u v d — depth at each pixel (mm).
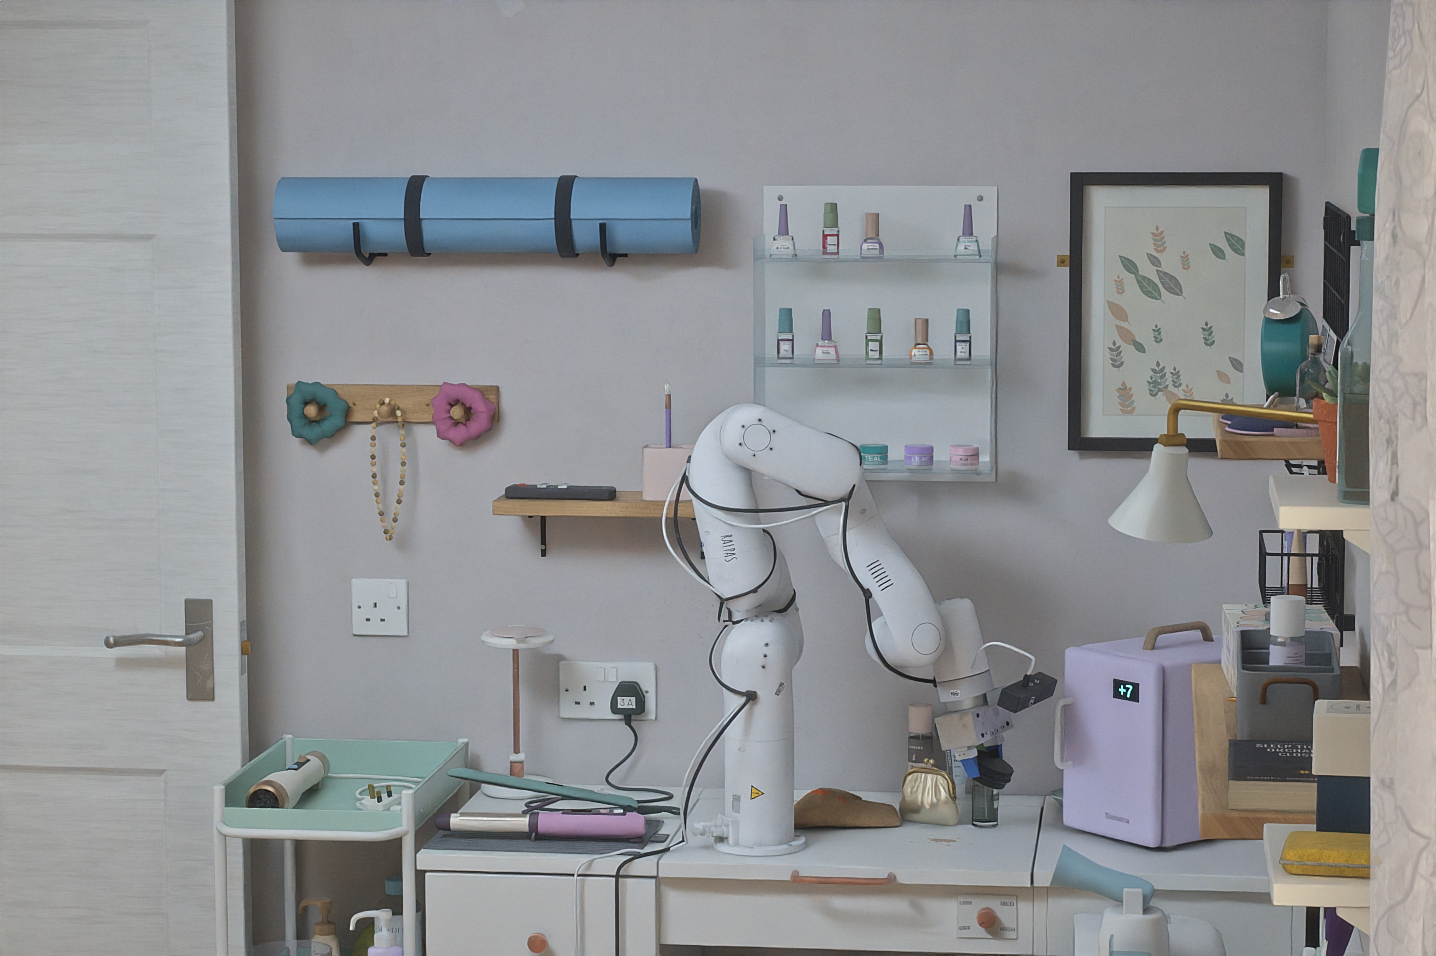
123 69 4812
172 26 4791
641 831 4577
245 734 4919
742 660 4503
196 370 4844
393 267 4967
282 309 4996
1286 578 4072
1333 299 4160
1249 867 4451
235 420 4847
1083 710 4608
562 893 4523
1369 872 2343
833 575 4934
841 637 4943
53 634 4928
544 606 4996
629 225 4792
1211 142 4792
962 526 4901
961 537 4903
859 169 4862
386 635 5025
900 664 4534
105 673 4917
